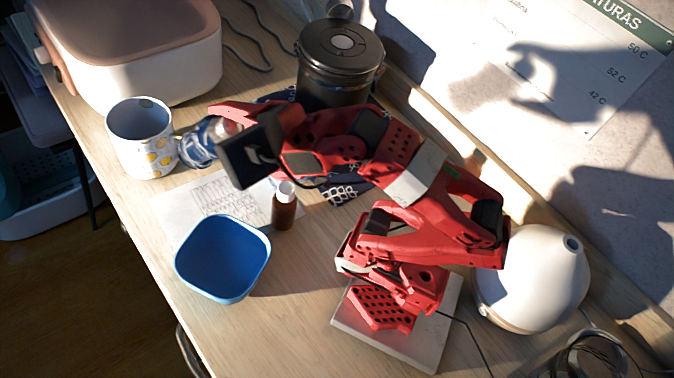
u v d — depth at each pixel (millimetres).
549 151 571
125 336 1253
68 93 652
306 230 584
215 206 581
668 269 509
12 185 1271
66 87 658
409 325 493
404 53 704
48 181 1433
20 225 1286
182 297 504
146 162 553
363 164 351
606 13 442
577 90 502
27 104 1118
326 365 487
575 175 555
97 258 1373
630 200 511
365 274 509
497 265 367
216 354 474
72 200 1345
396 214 440
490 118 625
